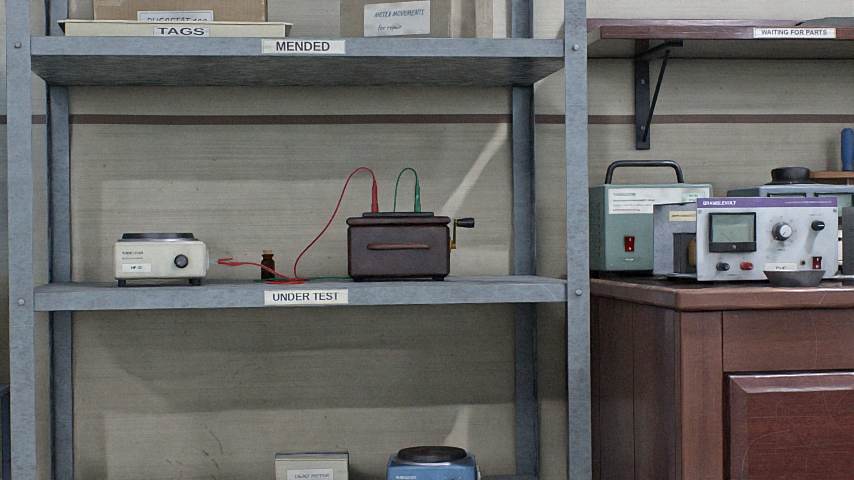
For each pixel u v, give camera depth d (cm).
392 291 220.0
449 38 221.2
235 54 217.0
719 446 197.3
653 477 211.0
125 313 259.8
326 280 250.4
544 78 269.4
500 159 268.4
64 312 257.3
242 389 262.4
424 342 266.6
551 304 269.6
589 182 270.5
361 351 265.2
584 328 223.4
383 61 226.0
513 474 268.7
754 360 198.2
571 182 223.1
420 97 266.5
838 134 276.7
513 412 268.7
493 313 268.2
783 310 198.7
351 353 264.9
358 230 238.8
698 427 196.9
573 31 223.1
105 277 259.3
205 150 261.6
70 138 258.5
